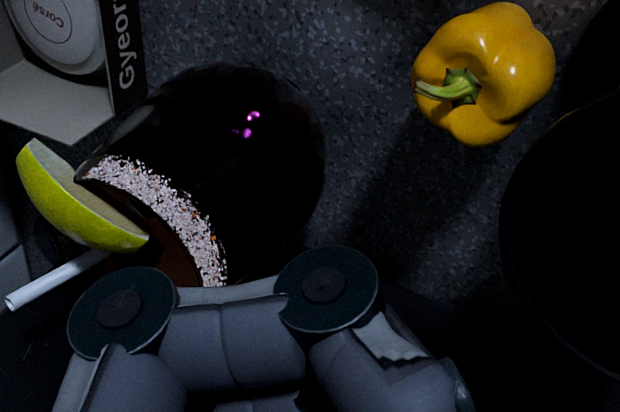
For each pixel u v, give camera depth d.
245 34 0.347
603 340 0.222
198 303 0.102
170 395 0.097
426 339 0.345
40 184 0.258
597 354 0.226
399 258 0.381
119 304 0.102
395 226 0.370
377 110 0.336
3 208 0.516
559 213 0.204
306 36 0.331
